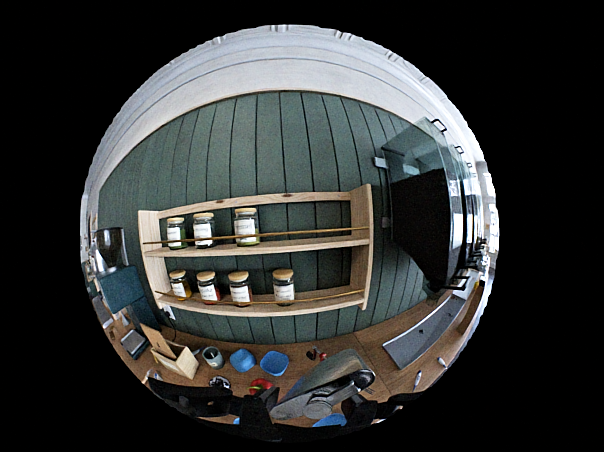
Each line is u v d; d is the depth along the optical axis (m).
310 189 0.404
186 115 0.339
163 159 0.358
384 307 0.470
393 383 0.139
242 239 0.328
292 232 0.313
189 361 0.243
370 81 0.378
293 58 0.335
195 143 0.364
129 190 0.351
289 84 0.382
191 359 0.259
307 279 0.433
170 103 0.334
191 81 0.317
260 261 0.419
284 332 0.453
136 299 0.289
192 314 0.431
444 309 0.318
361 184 0.413
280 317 0.444
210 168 0.380
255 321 0.442
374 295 0.457
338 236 0.415
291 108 0.369
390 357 0.263
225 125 0.364
